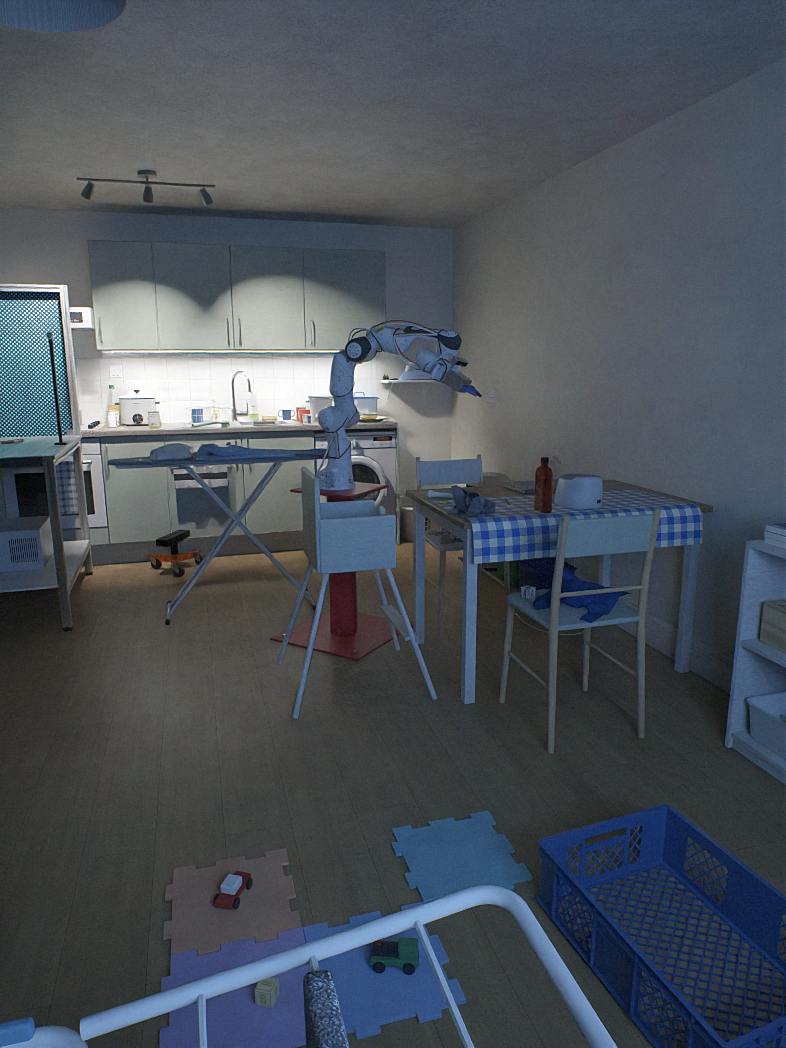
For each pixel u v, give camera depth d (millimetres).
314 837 2021
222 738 2565
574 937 1630
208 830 2052
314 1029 395
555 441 4205
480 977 1550
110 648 3392
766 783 2268
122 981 1539
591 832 1788
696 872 1869
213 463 3609
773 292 2564
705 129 2835
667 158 3070
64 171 3838
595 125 3154
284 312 5025
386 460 5209
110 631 3612
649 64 2506
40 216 4758
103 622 3740
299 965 448
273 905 1750
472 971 1566
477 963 1587
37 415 4357
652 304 3242
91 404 5083
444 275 5610
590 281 3726
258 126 3153
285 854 1936
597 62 2492
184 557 4729
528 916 451
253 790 2248
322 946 452
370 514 3074
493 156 3626
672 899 1766
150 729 2630
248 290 4928
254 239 5166
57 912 1737
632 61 2482
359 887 1825
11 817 2108
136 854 1949
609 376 3617
